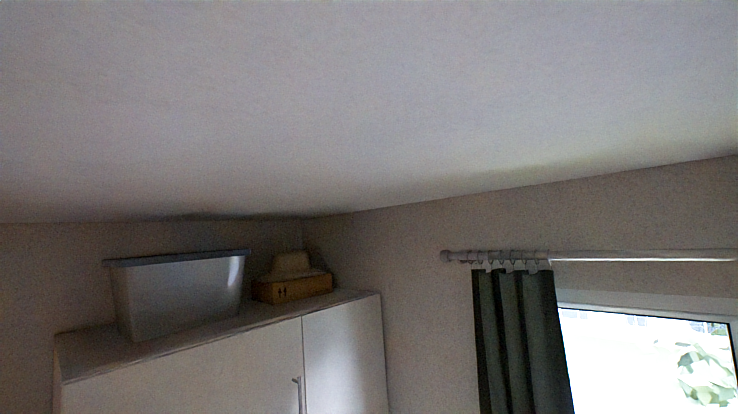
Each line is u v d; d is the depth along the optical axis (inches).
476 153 19.52
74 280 42.00
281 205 40.21
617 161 25.78
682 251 24.91
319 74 8.82
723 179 26.92
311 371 40.83
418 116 12.56
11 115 9.98
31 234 39.57
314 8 6.28
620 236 31.64
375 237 54.84
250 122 11.95
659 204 29.68
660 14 7.24
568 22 7.29
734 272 26.39
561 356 32.26
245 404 34.07
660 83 11.05
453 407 43.94
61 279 41.10
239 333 34.82
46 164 15.46
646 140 19.28
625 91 11.53
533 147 19.02
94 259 43.76
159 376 28.64
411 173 24.63
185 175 19.89
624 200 31.47
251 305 49.50
